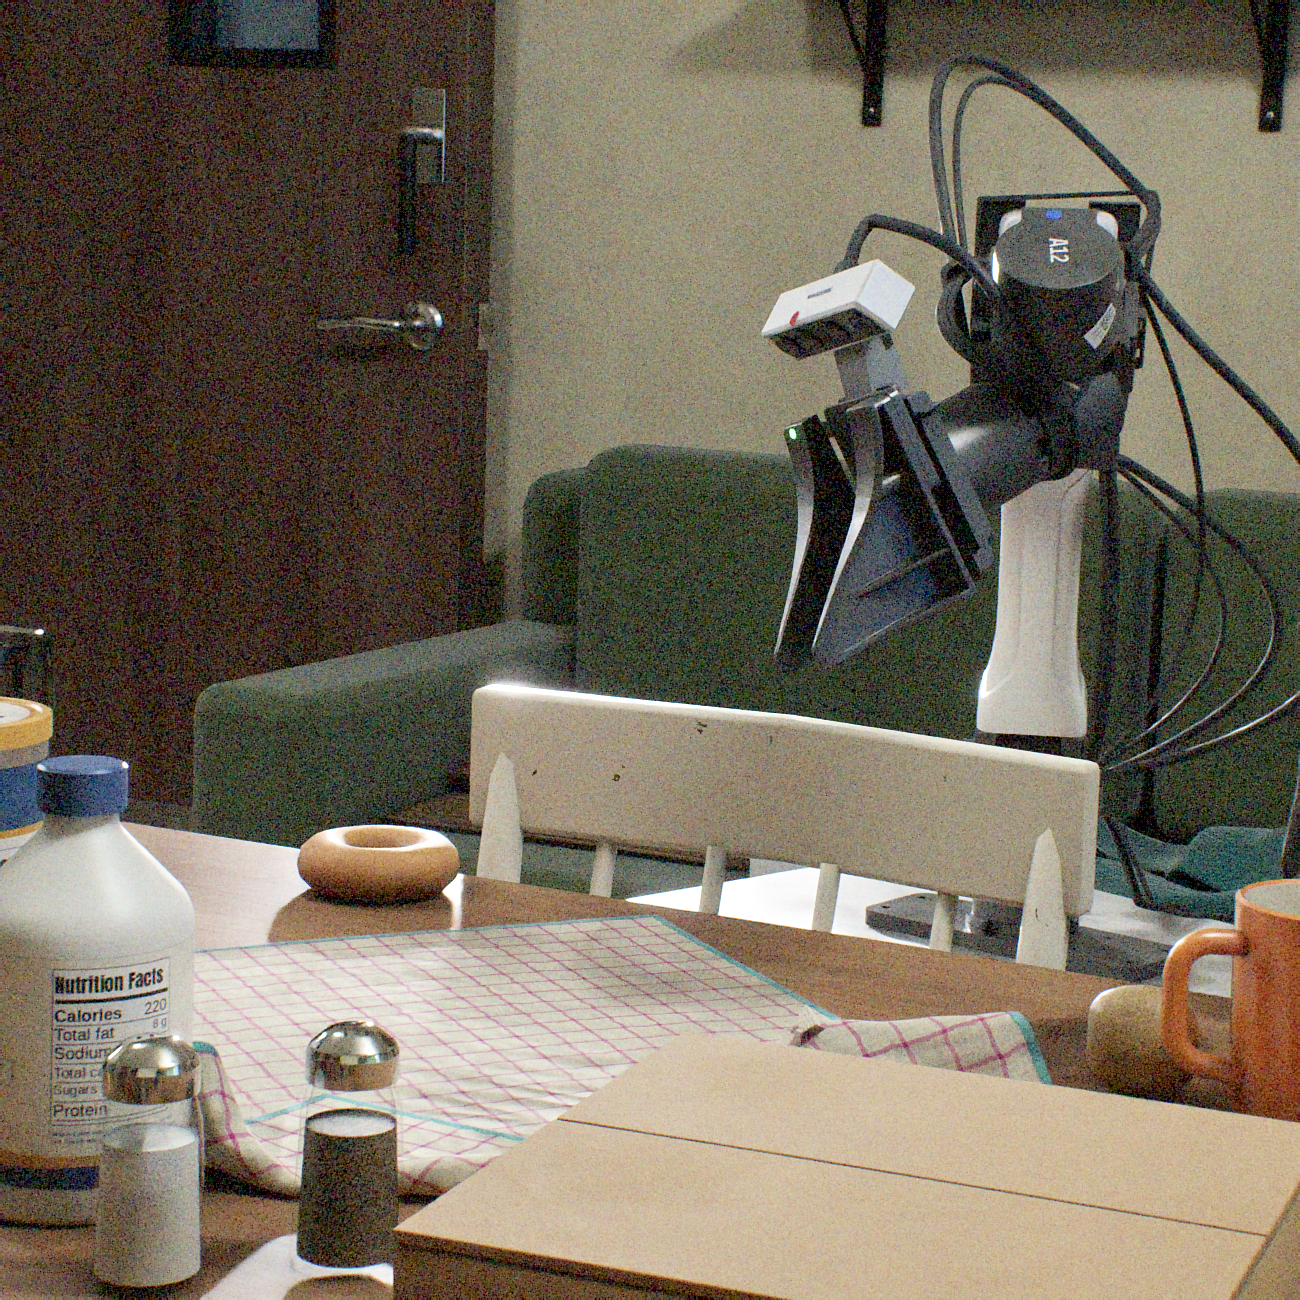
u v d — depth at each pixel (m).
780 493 3.398
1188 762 3.200
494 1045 1.338
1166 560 3.209
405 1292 0.897
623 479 3.493
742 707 3.447
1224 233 3.479
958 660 3.313
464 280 3.807
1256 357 3.476
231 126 3.934
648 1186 0.941
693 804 1.724
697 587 3.458
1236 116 3.458
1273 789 3.159
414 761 3.300
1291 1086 1.243
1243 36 3.444
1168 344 3.524
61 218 4.069
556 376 3.921
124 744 4.124
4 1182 1.099
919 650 3.334
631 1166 0.959
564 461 3.929
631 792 1.738
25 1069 1.090
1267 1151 1.000
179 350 4.010
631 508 3.488
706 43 3.766
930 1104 1.036
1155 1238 0.912
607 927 1.559
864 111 3.668
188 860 1.691
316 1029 1.354
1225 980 1.784
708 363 3.813
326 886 1.598
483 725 1.769
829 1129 1.004
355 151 3.855
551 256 3.905
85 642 4.133
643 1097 1.033
